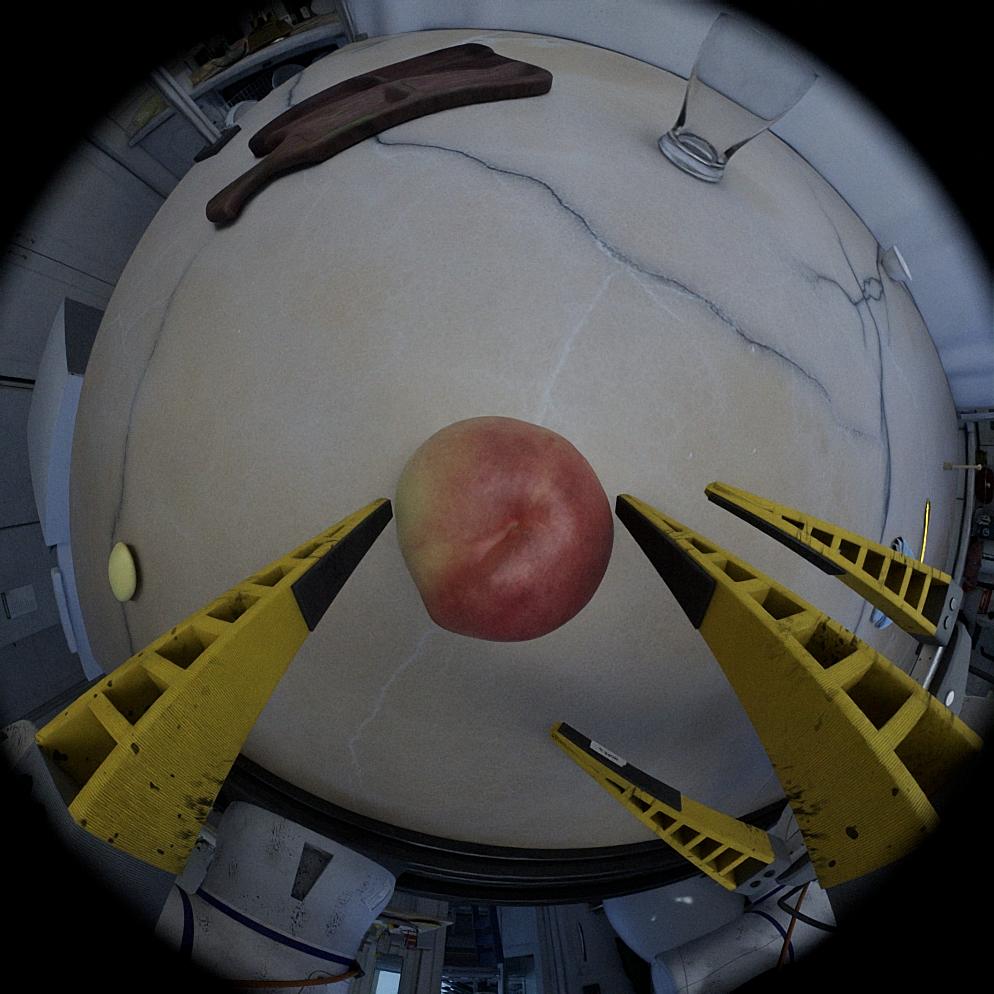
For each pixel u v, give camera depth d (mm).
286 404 145
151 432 144
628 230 135
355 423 147
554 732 84
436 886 167
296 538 153
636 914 434
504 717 164
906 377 138
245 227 128
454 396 146
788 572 158
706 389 146
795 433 148
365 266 138
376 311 141
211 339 139
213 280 133
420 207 133
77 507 148
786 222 126
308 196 128
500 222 136
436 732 166
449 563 83
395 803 176
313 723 166
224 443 147
